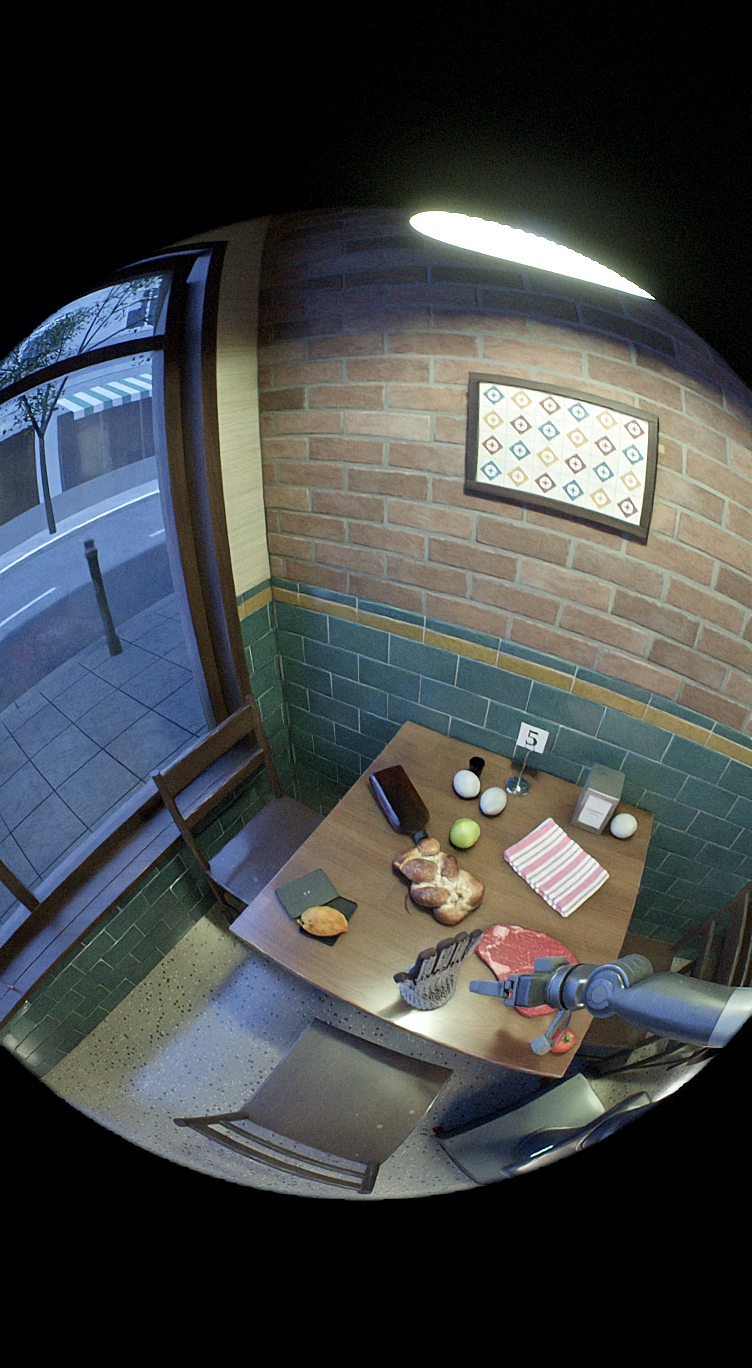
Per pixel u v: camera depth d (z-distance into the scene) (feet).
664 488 2.248
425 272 2.002
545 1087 3.068
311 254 2.134
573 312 1.729
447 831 3.646
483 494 3.053
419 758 4.279
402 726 4.620
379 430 3.139
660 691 3.059
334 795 6.195
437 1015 2.449
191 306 2.324
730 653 2.521
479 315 2.130
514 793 3.900
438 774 4.124
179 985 4.575
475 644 3.822
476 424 2.686
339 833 3.651
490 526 3.168
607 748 3.608
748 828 2.991
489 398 2.540
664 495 2.278
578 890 3.069
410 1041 4.139
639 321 1.429
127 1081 3.150
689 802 3.336
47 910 3.358
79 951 3.501
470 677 4.024
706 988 0.839
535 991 1.497
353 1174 1.410
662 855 3.792
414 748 4.379
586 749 3.738
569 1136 1.270
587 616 3.131
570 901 2.981
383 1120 2.342
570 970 1.502
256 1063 3.831
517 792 3.902
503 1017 2.383
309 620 4.675
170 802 3.798
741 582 2.205
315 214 1.527
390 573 3.870
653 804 3.591
